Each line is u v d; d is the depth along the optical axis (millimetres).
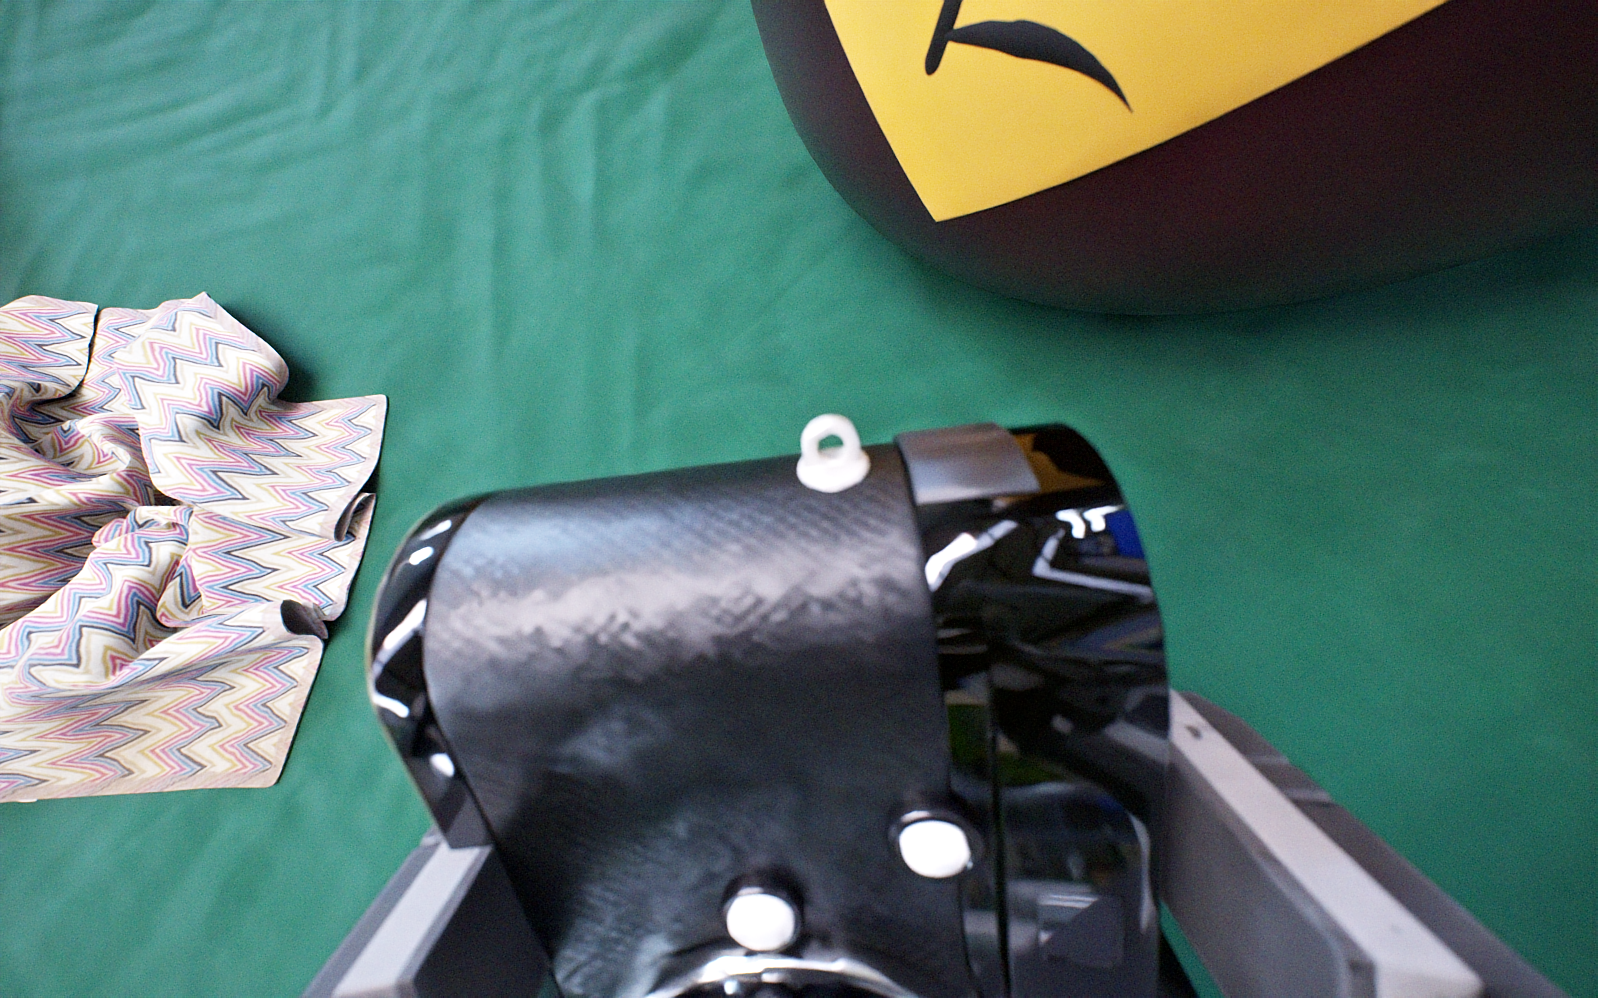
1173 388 182
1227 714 72
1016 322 199
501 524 60
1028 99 104
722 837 61
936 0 100
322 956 201
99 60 358
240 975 206
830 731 54
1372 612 158
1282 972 53
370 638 56
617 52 280
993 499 51
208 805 225
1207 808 58
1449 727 150
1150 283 137
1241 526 168
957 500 52
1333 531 164
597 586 54
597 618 53
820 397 210
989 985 68
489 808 61
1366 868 55
